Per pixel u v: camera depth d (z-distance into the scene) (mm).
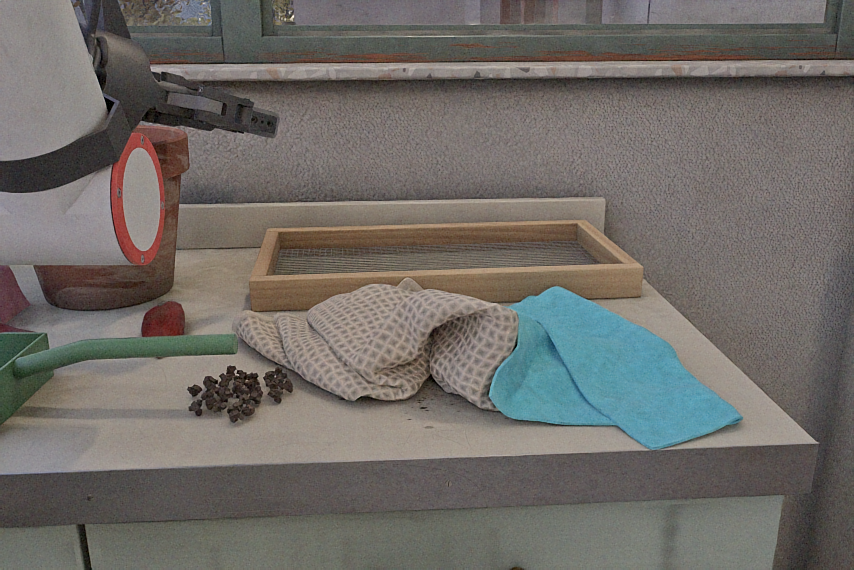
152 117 638
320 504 485
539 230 911
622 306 734
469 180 948
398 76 871
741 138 954
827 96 945
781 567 1157
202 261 876
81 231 454
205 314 718
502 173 948
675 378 571
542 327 588
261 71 860
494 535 521
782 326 1036
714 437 504
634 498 499
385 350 543
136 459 481
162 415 534
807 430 1088
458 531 519
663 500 522
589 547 529
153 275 744
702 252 996
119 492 473
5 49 381
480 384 533
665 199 972
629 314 714
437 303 533
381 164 935
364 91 907
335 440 502
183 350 531
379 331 549
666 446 491
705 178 967
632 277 750
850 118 956
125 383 582
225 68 858
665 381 569
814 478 1113
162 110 595
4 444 498
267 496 480
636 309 726
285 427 518
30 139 414
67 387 575
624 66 885
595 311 673
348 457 482
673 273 1003
